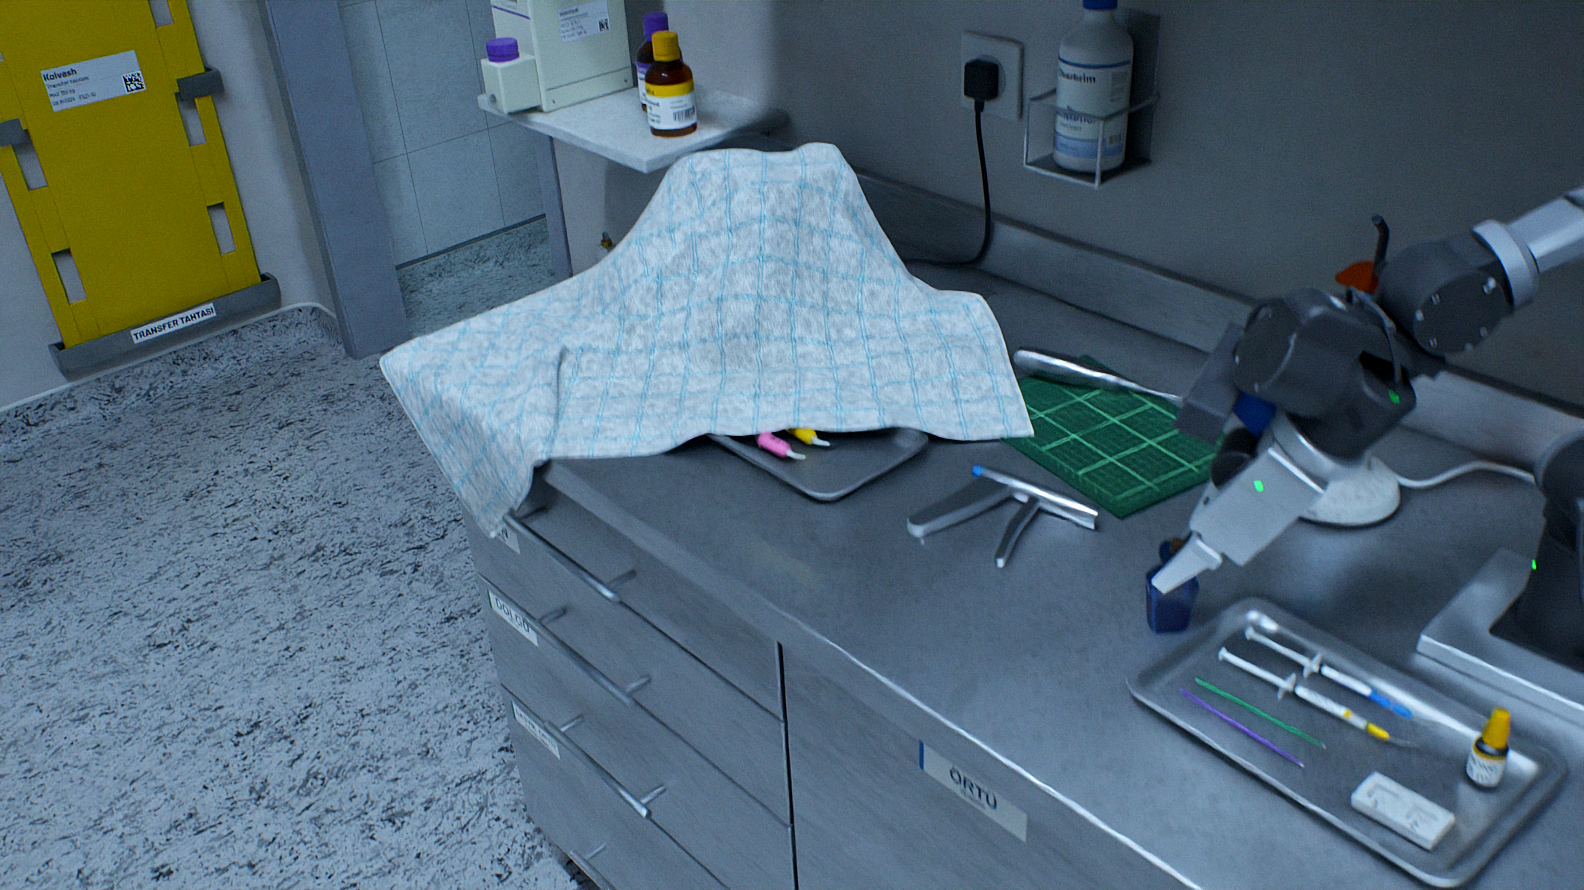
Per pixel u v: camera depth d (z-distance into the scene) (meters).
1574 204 0.812
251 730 2.301
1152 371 1.386
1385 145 1.201
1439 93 1.147
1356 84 1.198
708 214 1.457
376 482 2.945
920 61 1.581
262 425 3.182
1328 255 1.285
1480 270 0.809
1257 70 1.265
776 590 1.111
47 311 3.101
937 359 1.384
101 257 3.102
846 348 1.441
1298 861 0.851
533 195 3.881
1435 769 0.908
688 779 1.453
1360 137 1.215
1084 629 1.050
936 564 1.130
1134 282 1.444
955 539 1.158
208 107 3.128
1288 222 1.303
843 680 1.056
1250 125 1.292
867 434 1.306
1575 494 0.923
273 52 3.037
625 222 2.212
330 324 3.487
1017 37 1.460
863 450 1.282
